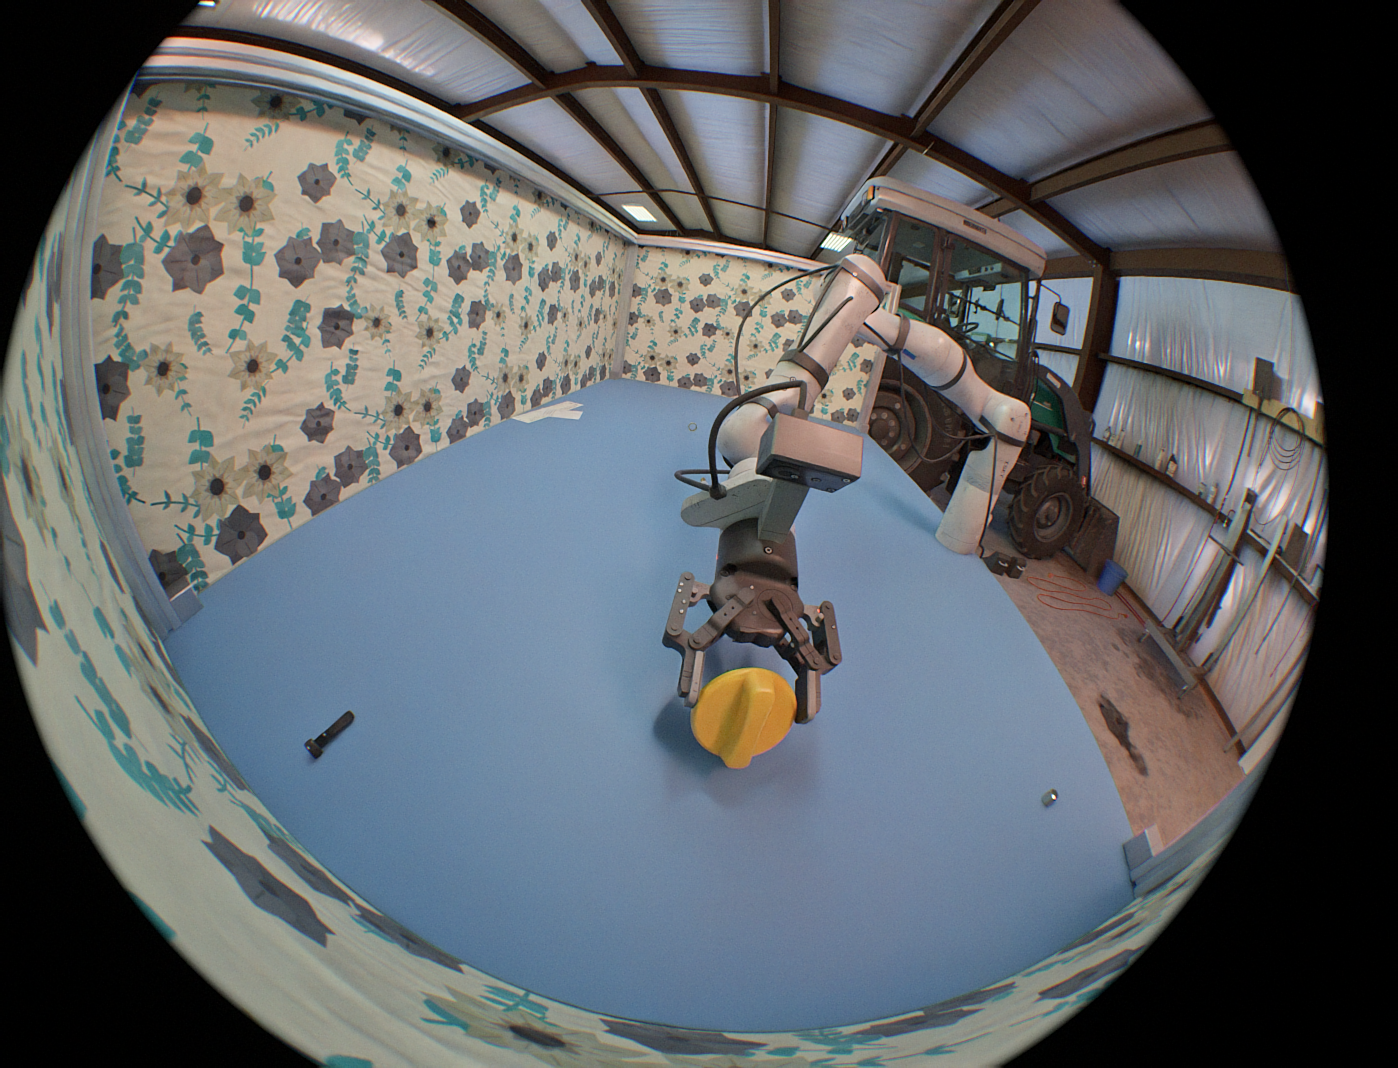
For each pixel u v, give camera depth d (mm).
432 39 1558
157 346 145
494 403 885
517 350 920
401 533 460
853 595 484
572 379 1301
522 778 224
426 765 210
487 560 449
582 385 1401
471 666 306
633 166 5900
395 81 2062
